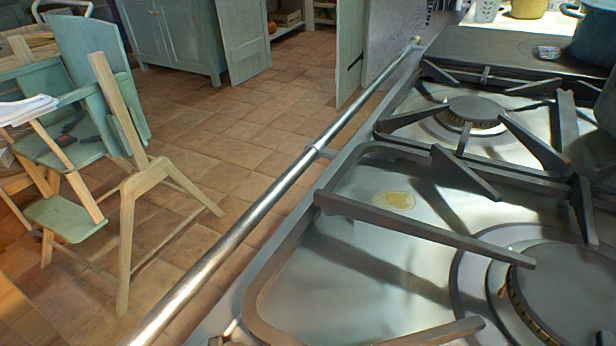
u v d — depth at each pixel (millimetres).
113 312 1249
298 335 303
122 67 1097
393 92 676
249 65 2907
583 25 664
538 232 386
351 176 482
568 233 384
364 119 2351
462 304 319
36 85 1180
